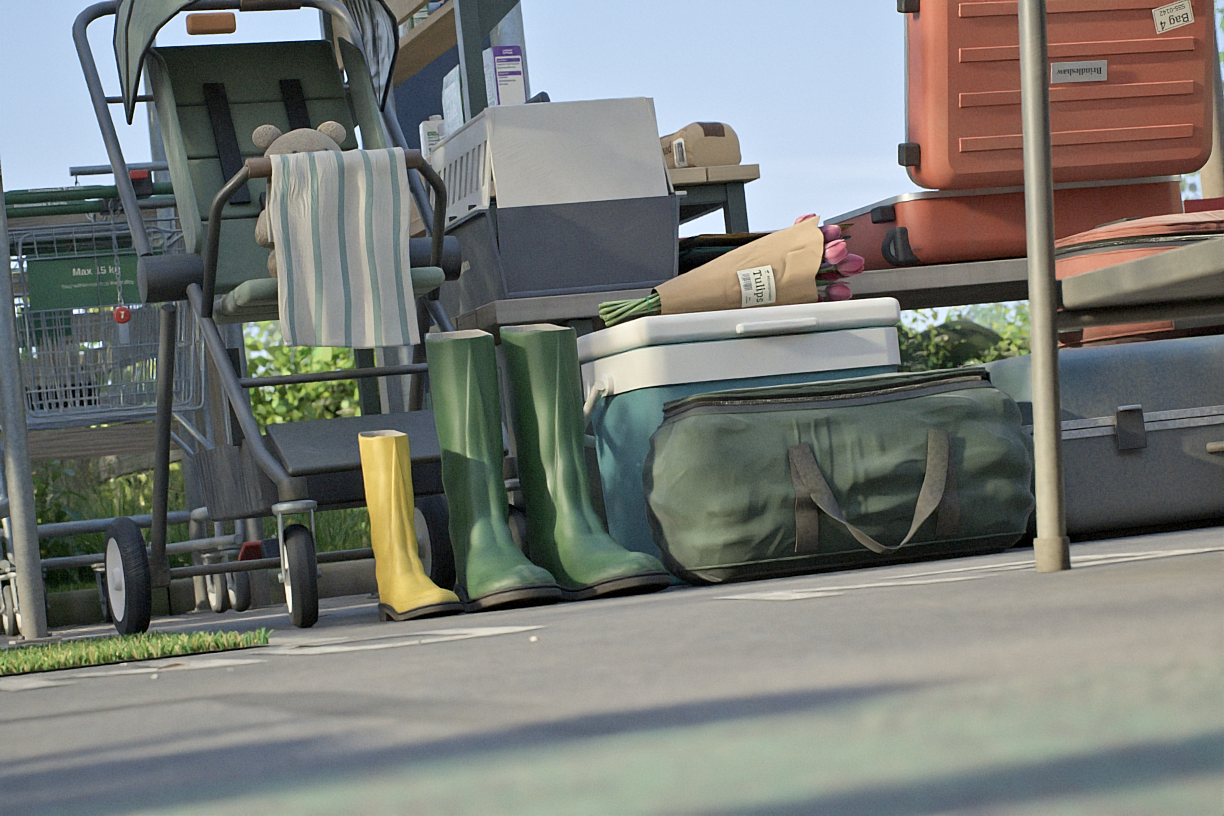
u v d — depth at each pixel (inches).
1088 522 164.02
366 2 183.05
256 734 53.23
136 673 103.44
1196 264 97.82
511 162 179.38
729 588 140.84
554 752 39.39
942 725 36.67
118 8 181.50
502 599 147.01
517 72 241.12
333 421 161.67
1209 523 168.79
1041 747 31.88
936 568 135.21
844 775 31.05
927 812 26.34
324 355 736.91
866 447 153.89
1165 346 166.38
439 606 146.40
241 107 180.78
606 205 180.53
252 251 175.79
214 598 293.77
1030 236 106.74
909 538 152.42
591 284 180.46
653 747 38.31
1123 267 102.48
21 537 227.31
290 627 165.24
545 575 147.86
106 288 284.59
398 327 166.02
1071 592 82.27
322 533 372.85
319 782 38.52
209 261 166.52
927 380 157.17
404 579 149.26
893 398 156.04
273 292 164.30
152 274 170.06
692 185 245.30
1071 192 192.87
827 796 28.90
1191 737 31.11
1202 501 166.05
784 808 28.15
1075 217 192.82
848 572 148.92
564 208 179.77
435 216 170.27
